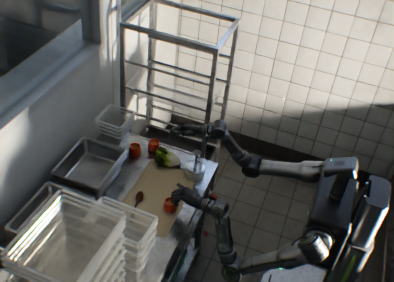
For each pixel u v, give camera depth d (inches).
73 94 96.37
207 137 96.18
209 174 104.26
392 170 148.65
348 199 89.24
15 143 82.12
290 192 150.54
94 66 101.45
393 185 145.97
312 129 150.14
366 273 129.56
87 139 101.20
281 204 146.16
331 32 130.33
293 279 113.58
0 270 76.53
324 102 143.27
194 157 108.02
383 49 128.09
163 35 96.98
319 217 85.03
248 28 138.05
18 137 82.45
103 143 100.36
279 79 144.13
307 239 82.72
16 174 85.21
